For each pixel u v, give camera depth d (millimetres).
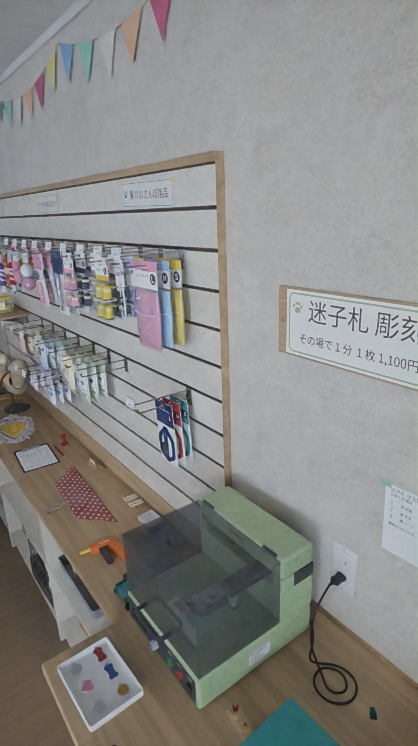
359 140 805
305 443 1079
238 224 1099
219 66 1035
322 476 1058
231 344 1222
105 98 1465
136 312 1353
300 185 928
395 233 789
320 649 1062
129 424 1823
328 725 906
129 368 1710
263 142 981
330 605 1134
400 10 704
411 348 802
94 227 1685
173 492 1642
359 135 803
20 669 1983
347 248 872
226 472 1340
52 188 1906
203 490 1467
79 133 1666
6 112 2219
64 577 1912
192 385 1382
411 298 792
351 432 962
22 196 2262
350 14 768
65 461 2186
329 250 906
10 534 2694
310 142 886
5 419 2365
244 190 1058
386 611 992
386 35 729
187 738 893
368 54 759
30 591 2396
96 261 1375
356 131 805
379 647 1032
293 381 1066
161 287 1305
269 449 1191
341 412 971
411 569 916
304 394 1047
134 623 1148
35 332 2304
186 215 1219
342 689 973
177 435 1386
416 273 775
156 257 1386
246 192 1054
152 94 1260
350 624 1091
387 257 811
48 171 1981
